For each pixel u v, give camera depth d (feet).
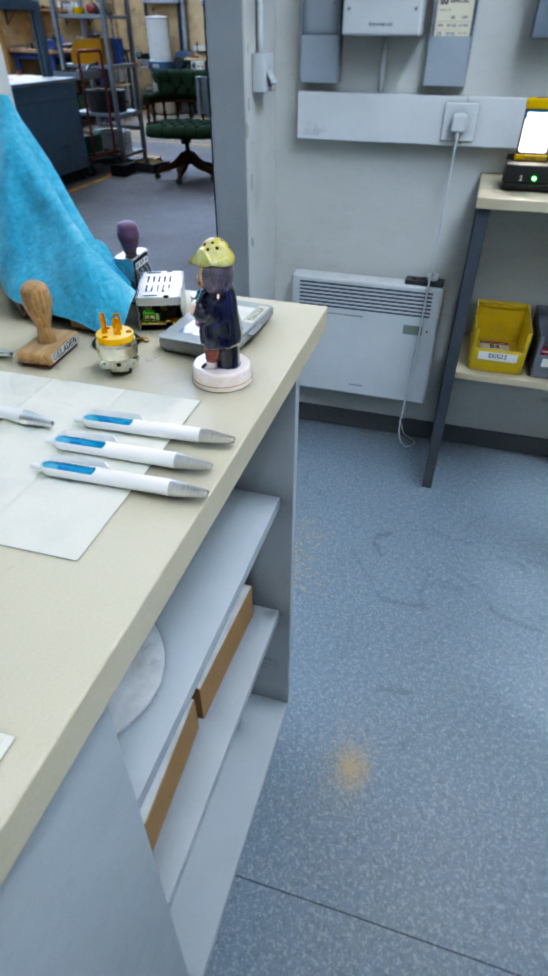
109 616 1.104
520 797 3.827
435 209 5.682
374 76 5.205
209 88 4.961
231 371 1.774
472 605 5.088
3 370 1.885
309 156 5.720
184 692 2.046
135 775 1.820
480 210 4.679
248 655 3.180
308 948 3.197
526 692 4.428
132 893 1.498
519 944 3.224
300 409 7.431
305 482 6.446
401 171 5.574
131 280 2.269
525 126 4.625
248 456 1.650
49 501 1.364
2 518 1.316
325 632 4.845
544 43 4.770
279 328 2.172
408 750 4.063
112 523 1.311
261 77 4.868
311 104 5.320
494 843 3.612
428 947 3.207
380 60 5.128
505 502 6.203
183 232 14.226
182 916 3.034
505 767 3.979
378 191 5.729
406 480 6.490
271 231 6.119
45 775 0.903
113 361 1.802
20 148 2.101
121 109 20.319
